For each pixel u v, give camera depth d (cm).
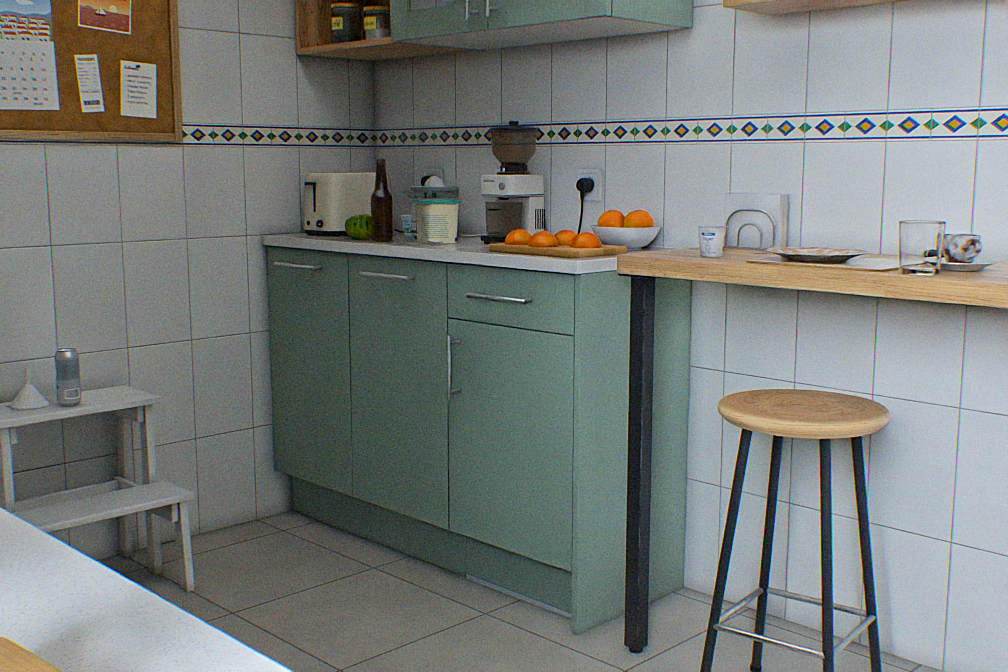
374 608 282.8
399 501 310.4
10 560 61.9
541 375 265.8
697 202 280.8
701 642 262.8
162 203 318.7
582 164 306.4
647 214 280.2
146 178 314.5
